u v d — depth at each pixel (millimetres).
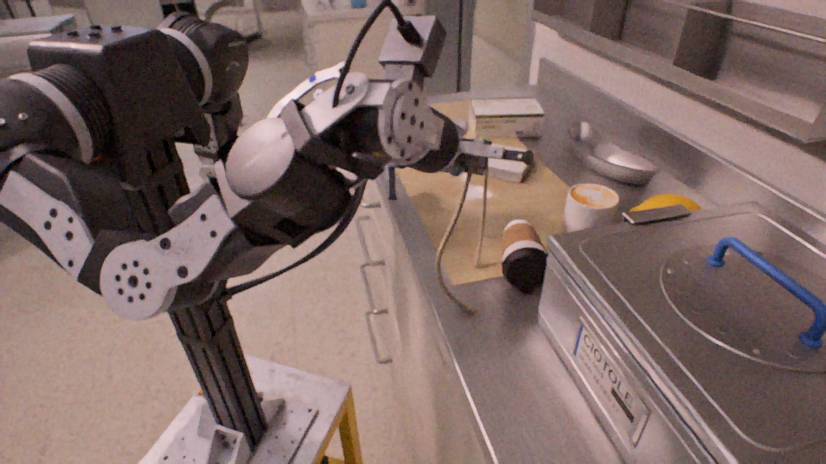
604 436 476
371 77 2563
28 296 2017
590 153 903
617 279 476
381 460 1389
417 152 385
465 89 2602
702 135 847
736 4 738
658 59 815
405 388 1125
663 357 394
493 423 492
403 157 351
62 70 473
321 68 2493
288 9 7223
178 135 597
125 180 517
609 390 455
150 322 1874
